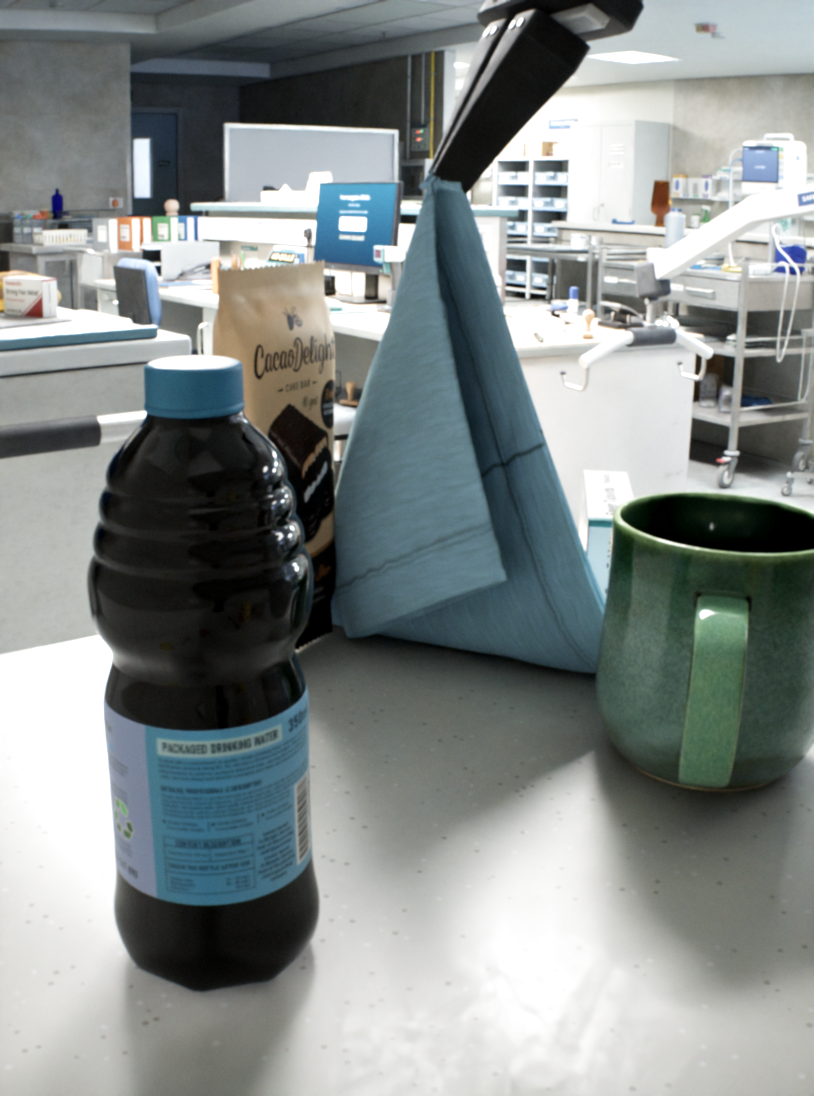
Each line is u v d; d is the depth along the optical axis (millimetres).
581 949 322
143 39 8703
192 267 4956
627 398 3160
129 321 1360
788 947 320
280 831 294
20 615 1111
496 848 376
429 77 9730
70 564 1129
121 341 1105
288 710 288
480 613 510
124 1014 291
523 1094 266
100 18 8122
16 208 8722
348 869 363
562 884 355
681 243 2712
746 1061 274
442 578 484
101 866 360
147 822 286
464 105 476
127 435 1039
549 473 473
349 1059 278
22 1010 290
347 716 472
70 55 8620
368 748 445
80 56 8667
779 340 4962
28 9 7809
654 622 396
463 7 8112
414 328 480
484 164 474
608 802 405
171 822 283
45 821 385
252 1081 269
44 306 1295
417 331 479
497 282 3584
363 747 445
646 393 3197
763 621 381
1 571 1089
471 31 8954
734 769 398
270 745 285
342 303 3982
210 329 4203
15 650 1116
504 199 12883
